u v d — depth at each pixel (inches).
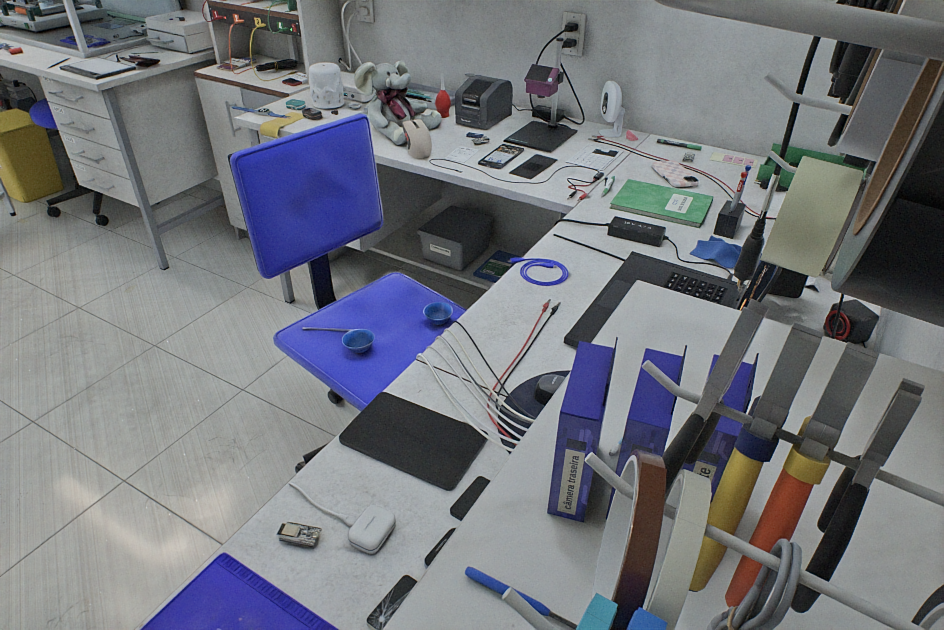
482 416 41.22
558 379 41.76
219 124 103.51
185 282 107.04
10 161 123.73
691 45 73.54
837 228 20.11
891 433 10.76
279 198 61.93
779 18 4.06
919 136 3.27
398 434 39.44
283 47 104.73
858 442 20.37
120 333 95.97
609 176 70.68
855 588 16.39
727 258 56.28
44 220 123.58
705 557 12.76
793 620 15.70
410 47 92.79
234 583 31.74
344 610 30.81
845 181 20.33
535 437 20.40
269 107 87.41
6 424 81.02
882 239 3.50
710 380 12.11
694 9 4.30
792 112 23.85
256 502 71.95
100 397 85.06
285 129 80.96
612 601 10.08
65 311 100.21
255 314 100.10
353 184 67.67
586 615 8.77
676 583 9.75
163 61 98.92
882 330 47.06
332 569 32.53
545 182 69.28
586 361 17.31
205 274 109.03
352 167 66.98
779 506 11.72
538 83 73.84
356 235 70.74
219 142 105.82
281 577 32.15
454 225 96.20
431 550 33.01
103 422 81.48
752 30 69.67
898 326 41.36
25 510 70.81
